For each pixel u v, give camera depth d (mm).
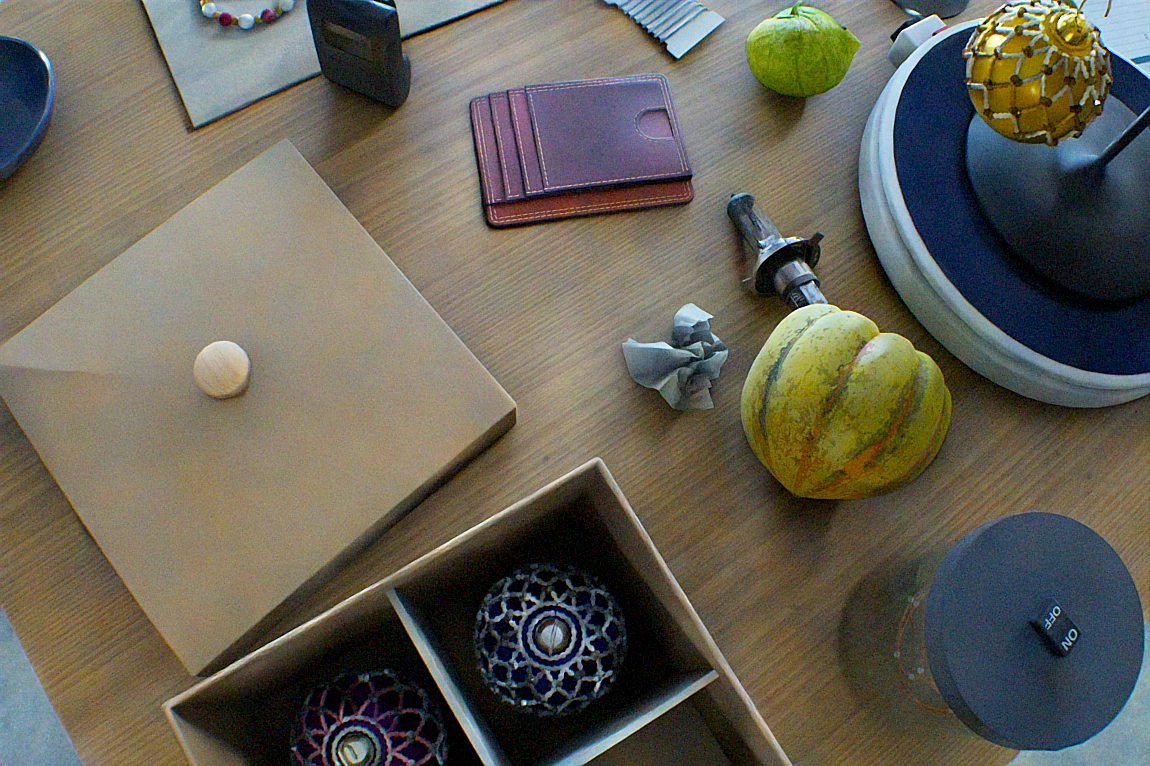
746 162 517
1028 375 469
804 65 496
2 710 995
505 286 470
